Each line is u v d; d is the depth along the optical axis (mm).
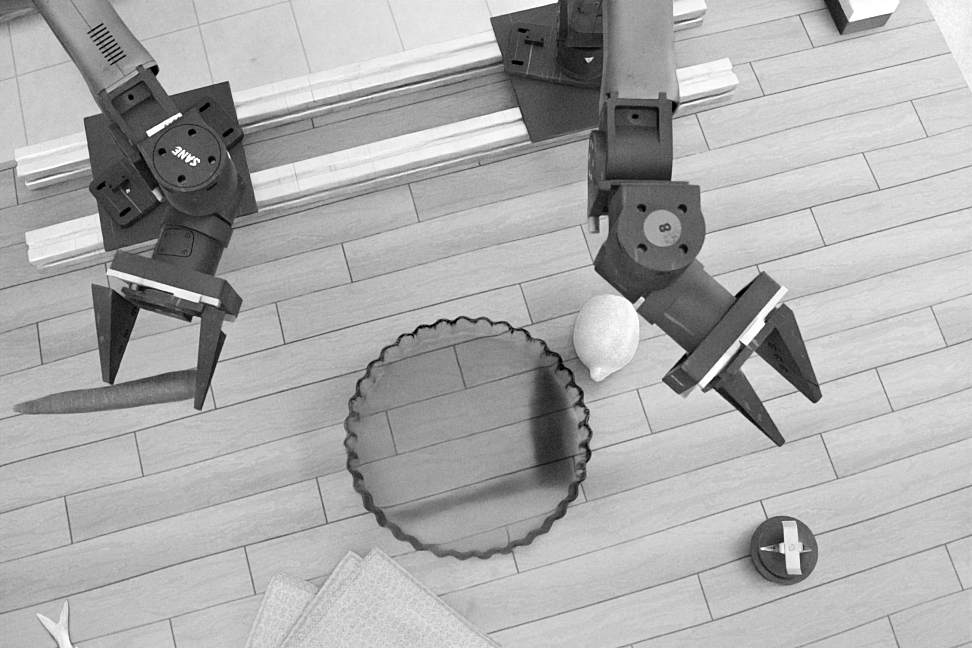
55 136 2259
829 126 1259
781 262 1201
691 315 732
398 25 2356
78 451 1122
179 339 1164
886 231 1215
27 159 1195
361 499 1110
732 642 1066
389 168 1190
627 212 670
